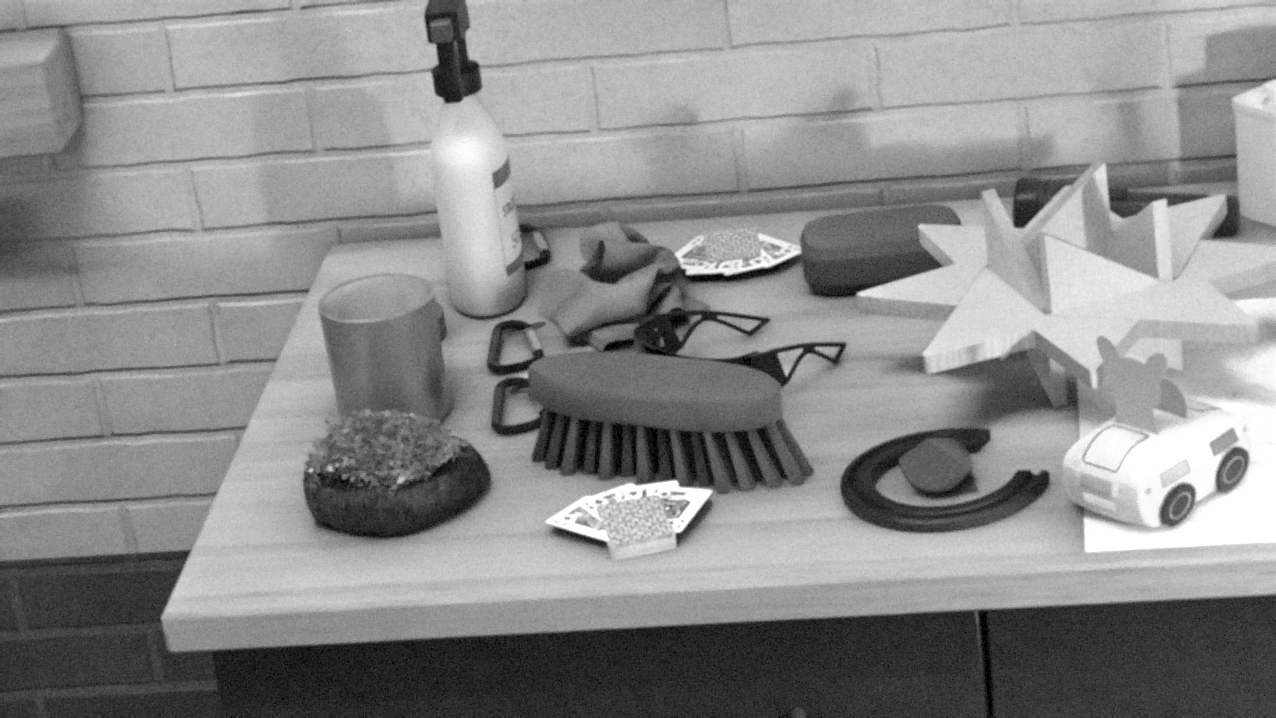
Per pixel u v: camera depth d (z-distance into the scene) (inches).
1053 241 86.20
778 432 85.67
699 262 98.89
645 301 95.50
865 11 99.99
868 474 85.19
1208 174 101.13
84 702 113.79
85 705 113.84
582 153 102.97
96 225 105.80
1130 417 81.57
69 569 111.52
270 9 101.96
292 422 93.04
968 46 100.14
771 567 82.05
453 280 98.02
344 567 84.76
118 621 112.21
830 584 81.20
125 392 108.33
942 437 86.59
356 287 92.22
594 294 95.26
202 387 107.96
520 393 92.29
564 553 84.02
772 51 100.86
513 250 97.73
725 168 102.69
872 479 85.00
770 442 86.10
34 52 100.86
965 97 100.86
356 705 85.09
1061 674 82.53
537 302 98.60
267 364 107.34
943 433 86.93
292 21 102.05
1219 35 99.17
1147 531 81.26
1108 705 82.78
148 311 106.95
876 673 83.07
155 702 113.49
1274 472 83.23
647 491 85.76
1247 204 97.72
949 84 100.73
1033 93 100.58
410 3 101.39
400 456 85.96
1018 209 97.71
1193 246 89.52
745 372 86.06
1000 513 82.77
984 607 81.03
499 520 86.10
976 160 101.72
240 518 88.00
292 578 84.56
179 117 103.85
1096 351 84.60
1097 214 90.33
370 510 85.32
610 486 87.10
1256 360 89.11
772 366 89.75
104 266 106.40
